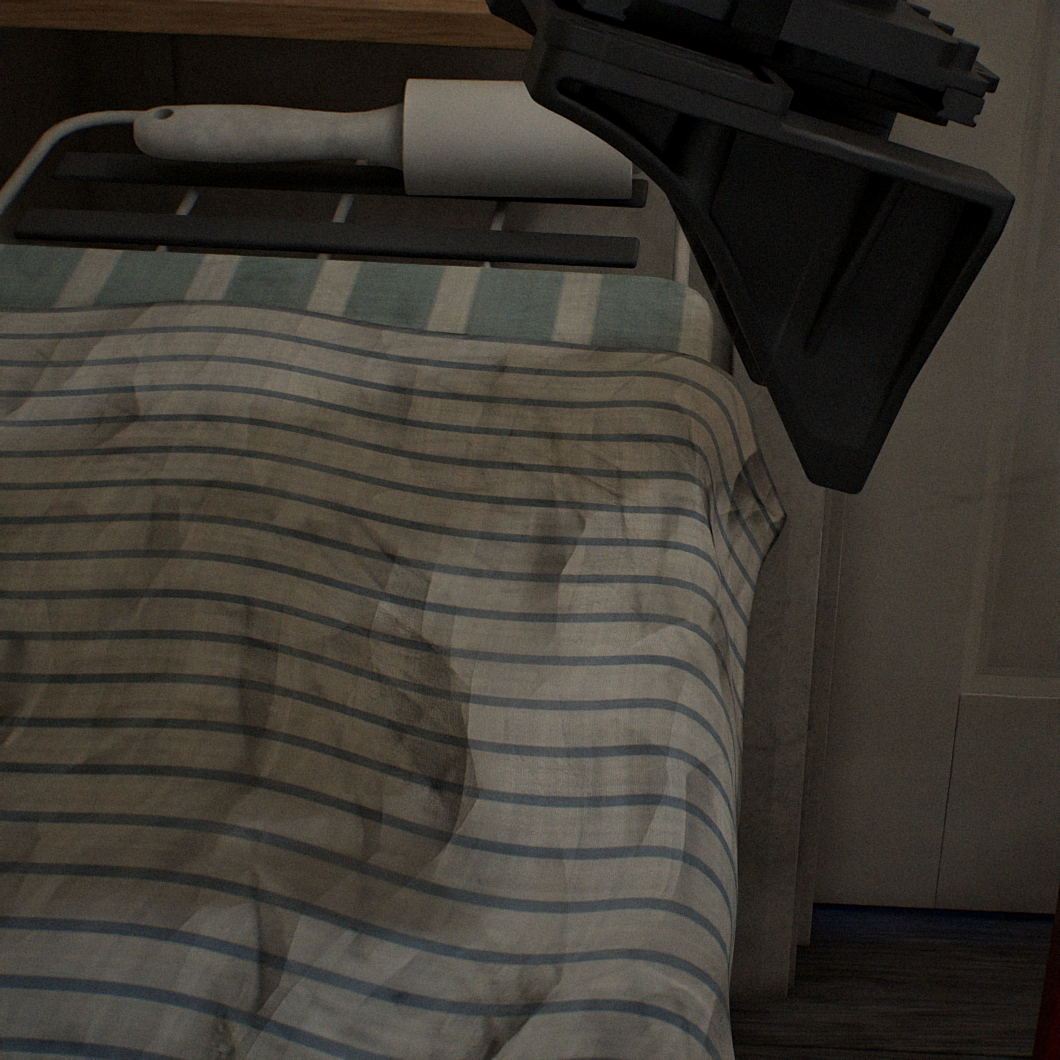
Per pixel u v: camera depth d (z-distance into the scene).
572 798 0.692
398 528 0.810
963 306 1.597
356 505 0.821
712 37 0.492
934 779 1.815
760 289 0.494
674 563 0.795
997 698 1.772
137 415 0.865
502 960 0.632
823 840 1.850
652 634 0.759
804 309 0.497
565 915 0.649
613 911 0.649
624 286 0.971
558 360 0.913
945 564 1.709
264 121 1.033
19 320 0.920
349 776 0.696
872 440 0.513
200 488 0.825
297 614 0.764
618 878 0.662
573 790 0.695
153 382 0.886
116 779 0.689
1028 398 1.645
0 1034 0.601
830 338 0.501
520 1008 0.612
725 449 0.887
